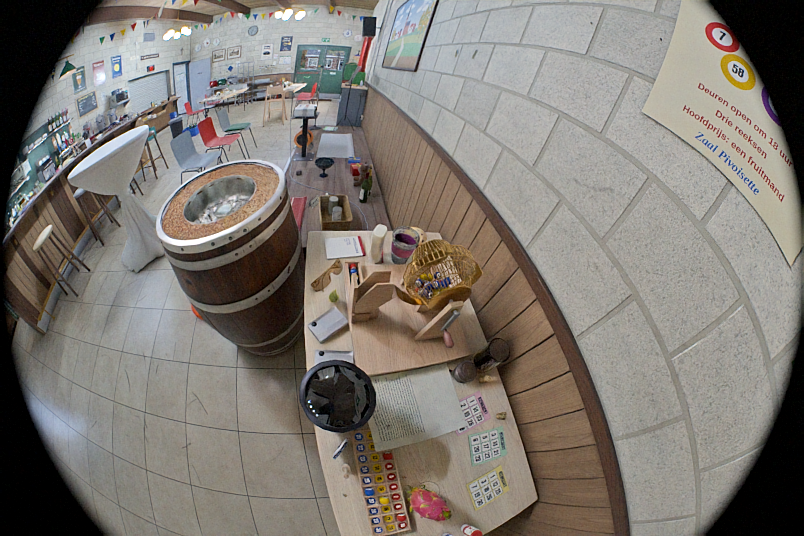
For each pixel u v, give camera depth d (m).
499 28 0.473
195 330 1.016
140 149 0.693
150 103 2.211
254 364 1.059
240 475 0.591
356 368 0.405
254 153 2.645
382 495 0.339
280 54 4.398
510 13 0.391
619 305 0.318
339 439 0.434
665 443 0.118
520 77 0.486
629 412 0.234
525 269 0.586
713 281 0.109
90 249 0.738
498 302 0.713
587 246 0.402
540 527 0.289
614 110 0.254
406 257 0.830
